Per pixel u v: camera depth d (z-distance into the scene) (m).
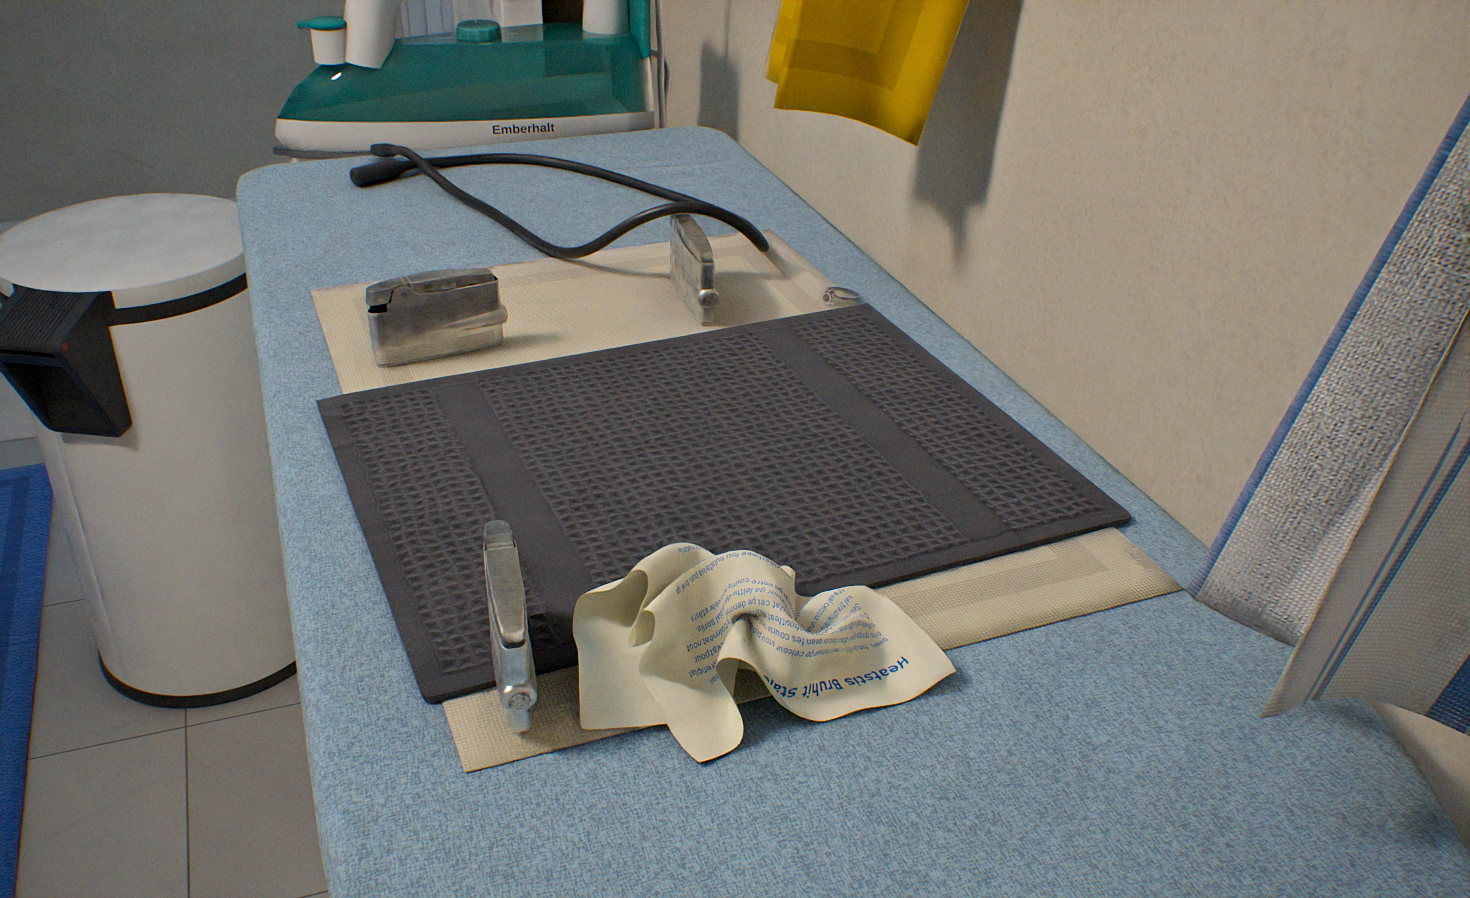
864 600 0.488
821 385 0.642
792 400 0.629
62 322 1.394
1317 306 0.513
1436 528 0.370
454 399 0.625
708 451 0.588
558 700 0.450
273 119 3.016
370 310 0.647
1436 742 0.492
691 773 0.422
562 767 0.424
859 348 0.677
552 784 0.417
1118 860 0.394
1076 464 0.589
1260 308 0.543
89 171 2.940
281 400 0.630
